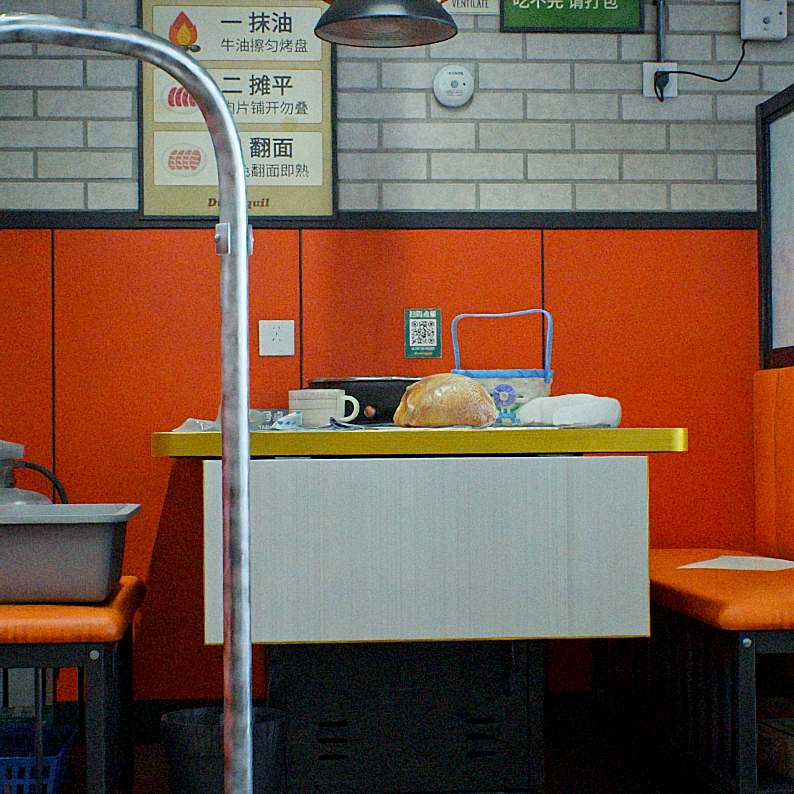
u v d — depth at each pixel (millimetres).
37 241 4558
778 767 3500
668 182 4695
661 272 4687
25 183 4558
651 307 4683
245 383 2095
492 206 4654
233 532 2086
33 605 3207
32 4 4568
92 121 4577
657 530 4673
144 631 4561
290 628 3096
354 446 3161
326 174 4615
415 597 3115
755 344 4703
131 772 3950
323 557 3103
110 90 4583
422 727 3544
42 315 4555
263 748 3220
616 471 3147
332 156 4614
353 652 3536
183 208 4584
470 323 4643
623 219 4677
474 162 4652
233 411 2089
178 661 4567
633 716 4114
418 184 4639
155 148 4581
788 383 4297
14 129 4559
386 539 3113
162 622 4565
